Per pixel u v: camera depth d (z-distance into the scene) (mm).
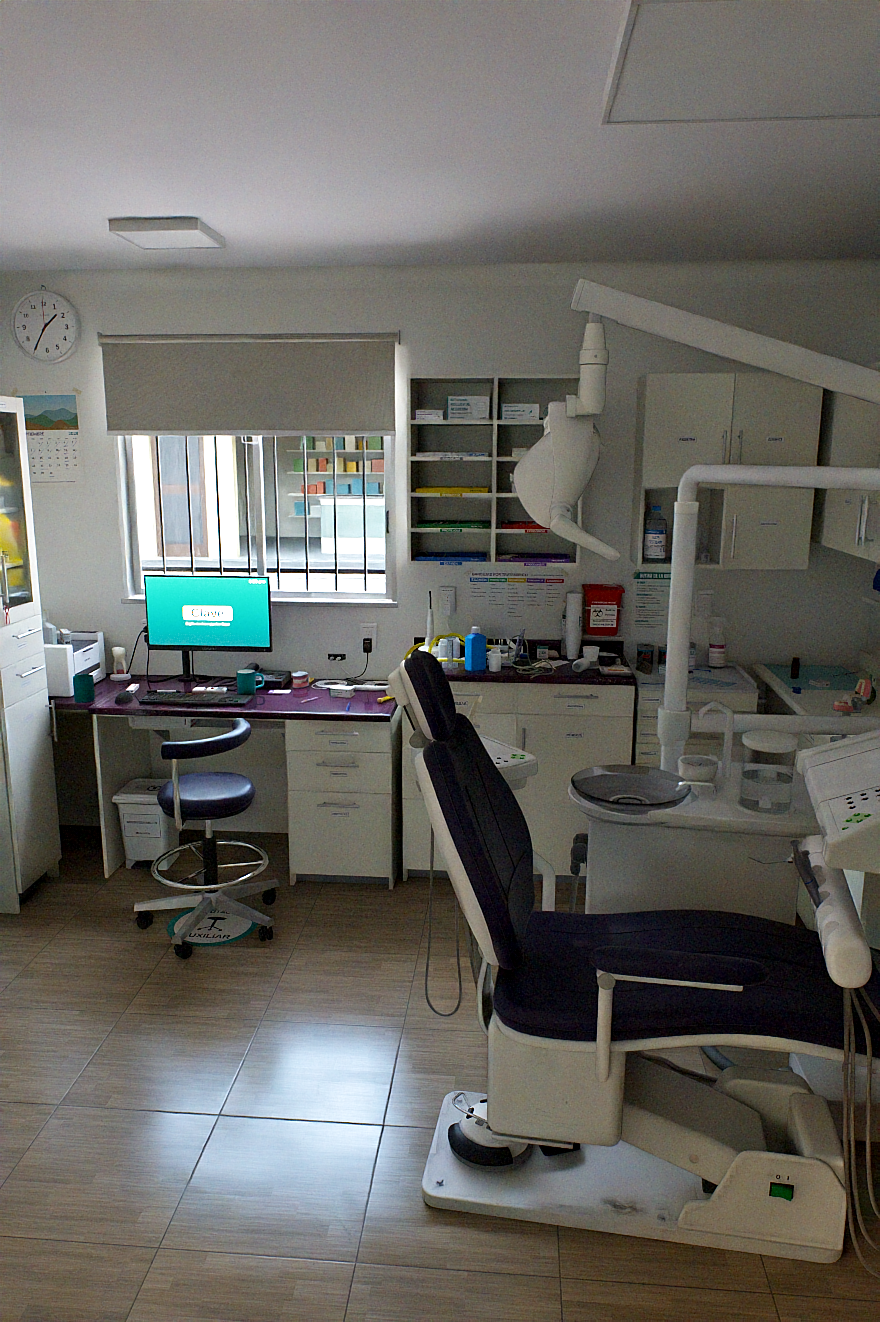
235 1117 2626
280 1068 2834
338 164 2545
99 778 3996
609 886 2610
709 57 1739
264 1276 2122
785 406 3703
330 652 4377
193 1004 3159
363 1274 2127
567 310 3980
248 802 3526
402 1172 2428
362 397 4082
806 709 3466
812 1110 2282
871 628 4119
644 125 2233
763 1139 2267
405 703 2135
